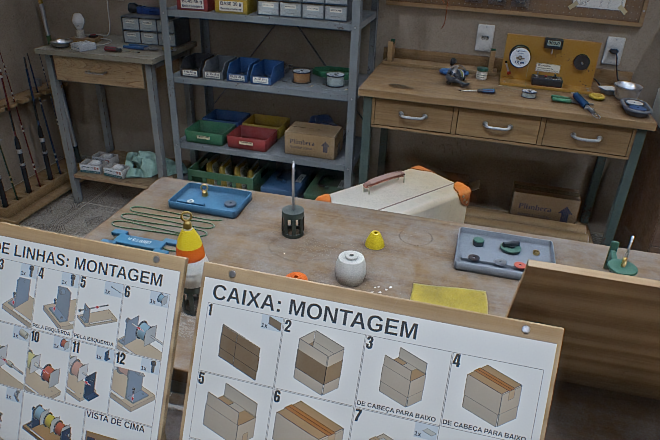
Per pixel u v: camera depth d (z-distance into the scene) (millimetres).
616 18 2345
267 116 2981
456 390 632
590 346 739
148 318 715
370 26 2643
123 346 723
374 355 653
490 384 624
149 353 715
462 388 631
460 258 1157
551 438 766
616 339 705
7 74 2687
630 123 2025
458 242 1182
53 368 747
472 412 629
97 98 3173
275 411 679
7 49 2876
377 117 2304
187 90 2998
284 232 1217
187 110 3056
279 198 1374
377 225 1274
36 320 752
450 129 2247
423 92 2221
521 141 2193
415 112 2252
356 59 2336
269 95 2960
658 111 2316
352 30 2284
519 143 2199
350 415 659
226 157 3209
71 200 3152
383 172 2932
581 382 848
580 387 852
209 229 1232
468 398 630
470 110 2190
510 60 2330
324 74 2659
